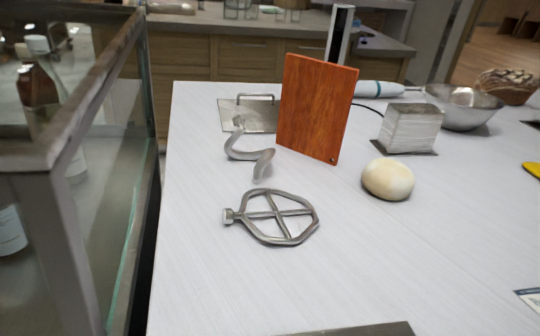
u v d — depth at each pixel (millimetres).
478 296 484
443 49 3675
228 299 444
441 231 596
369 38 2644
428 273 512
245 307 437
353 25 2995
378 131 923
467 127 944
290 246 533
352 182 702
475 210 657
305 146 771
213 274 475
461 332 434
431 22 3855
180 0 2762
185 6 2612
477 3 3466
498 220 637
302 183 683
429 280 501
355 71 643
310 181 691
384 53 2387
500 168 806
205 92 1057
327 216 602
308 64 690
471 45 7200
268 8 2728
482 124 1028
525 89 1153
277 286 468
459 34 3608
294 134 774
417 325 437
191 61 2185
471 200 684
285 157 764
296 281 478
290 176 700
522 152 888
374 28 4303
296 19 2477
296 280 479
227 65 2225
